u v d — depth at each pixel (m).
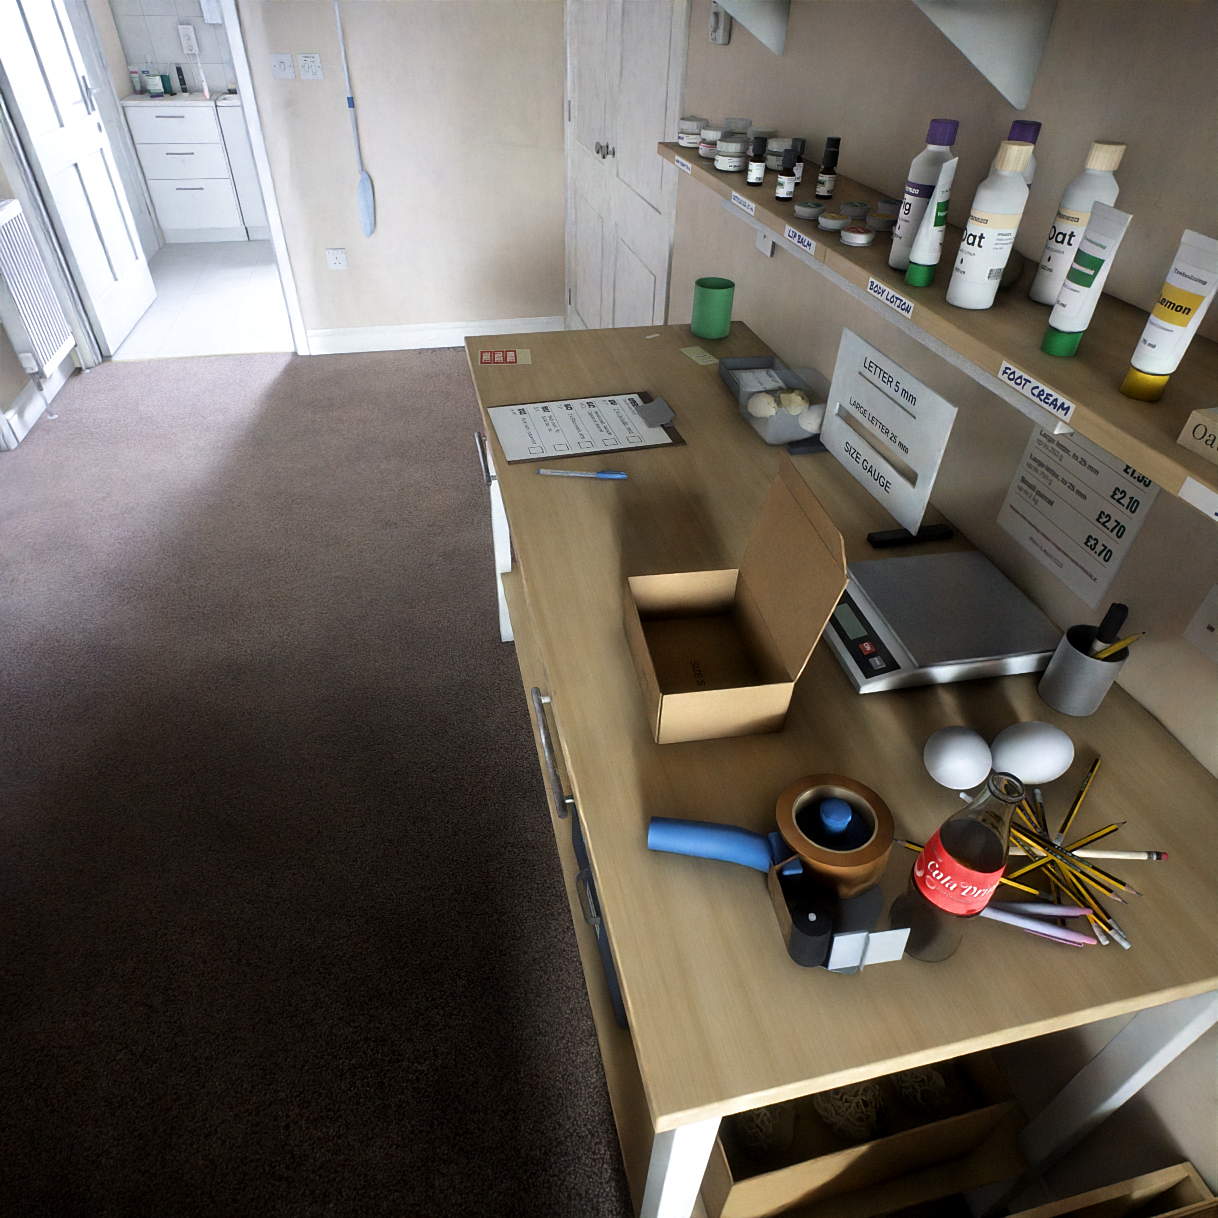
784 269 1.664
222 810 1.819
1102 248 0.679
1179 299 0.619
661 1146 0.738
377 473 3.041
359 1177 1.274
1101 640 0.860
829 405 1.346
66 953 1.549
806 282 1.578
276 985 1.510
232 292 4.663
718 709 0.829
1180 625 0.857
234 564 2.561
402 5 3.202
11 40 3.231
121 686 2.120
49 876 1.678
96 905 1.629
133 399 3.501
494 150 3.591
